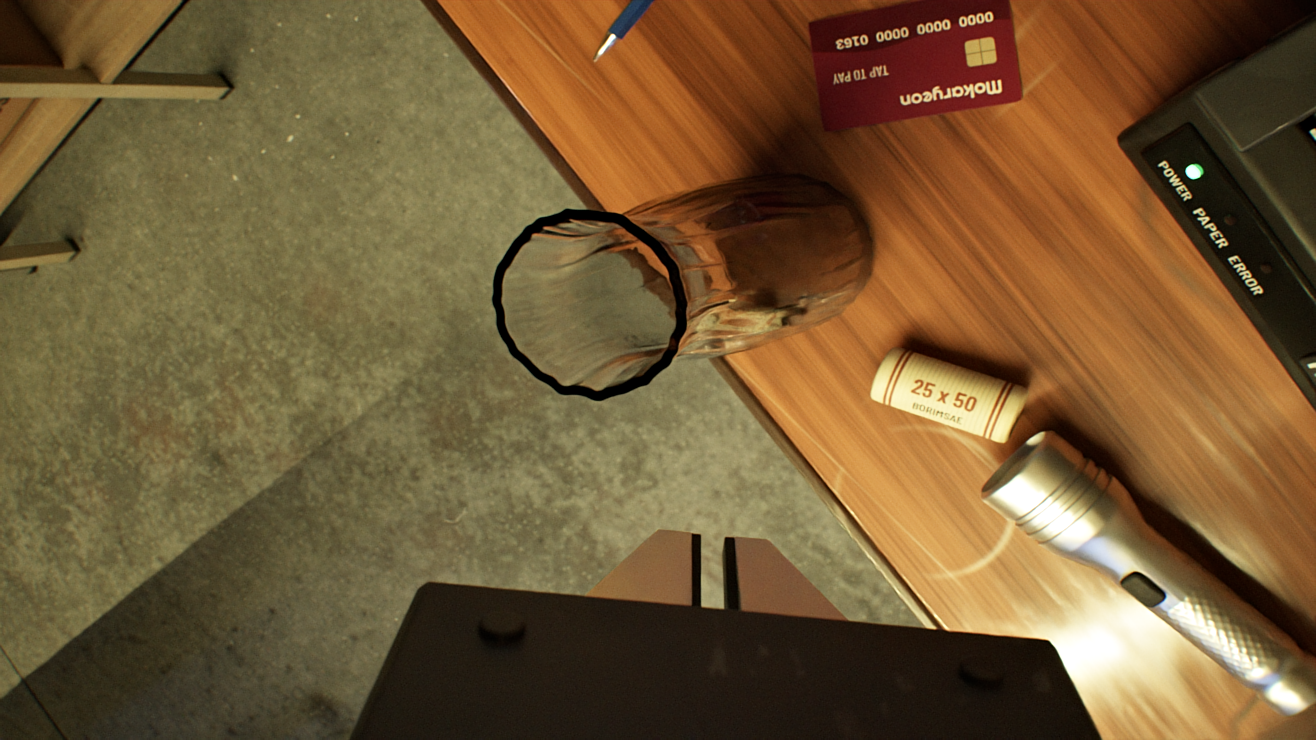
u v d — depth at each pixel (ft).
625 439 5.411
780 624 0.553
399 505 6.005
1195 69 1.560
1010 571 1.801
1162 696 1.748
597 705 0.481
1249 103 1.144
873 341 1.810
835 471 1.878
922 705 0.501
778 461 5.135
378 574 6.152
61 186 6.483
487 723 0.463
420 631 0.520
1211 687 1.716
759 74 1.794
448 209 5.528
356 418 5.997
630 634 0.533
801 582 0.746
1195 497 1.673
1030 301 1.707
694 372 5.204
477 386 5.670
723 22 1.799
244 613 6.594
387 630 6.207
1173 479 1.680
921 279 1.762
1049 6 1.615
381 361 5.862
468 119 5.387
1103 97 1.613
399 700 0.472
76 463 6.890
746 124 1.818
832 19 1.730
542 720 0.468
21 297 6.793
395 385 5.859
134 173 6.247
